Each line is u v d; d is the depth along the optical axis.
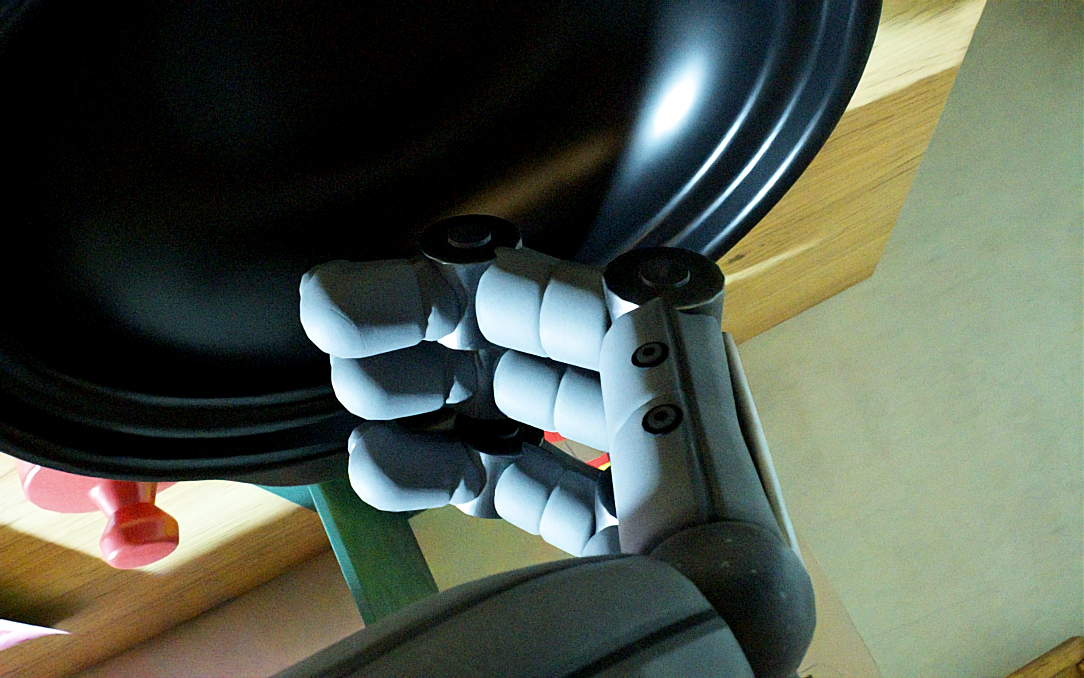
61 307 0.191
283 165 0.226
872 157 0.412
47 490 0.288
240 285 0.239
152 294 0.218
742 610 0.063
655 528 0.070
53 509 0.304
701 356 0.087
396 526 0.523
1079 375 0.544
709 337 0.091
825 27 0.191
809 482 0.546
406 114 0.232
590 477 0.118
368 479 0.117
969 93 0.617
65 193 0.184
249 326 0.242
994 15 0.636
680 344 0.087
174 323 0.224
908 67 0.349
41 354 0.177
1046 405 0.541
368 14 0.196
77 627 0.482
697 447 0.075
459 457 0.119
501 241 0.104
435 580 0.556
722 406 0.083
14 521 0.340
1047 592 0.506
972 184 0.595
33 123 0.164
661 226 0.252
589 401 0.110
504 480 0.120
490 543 0.559
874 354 0.566
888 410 0.554
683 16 0.216
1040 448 0.533
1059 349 0.551
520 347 0.103
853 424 0.554
